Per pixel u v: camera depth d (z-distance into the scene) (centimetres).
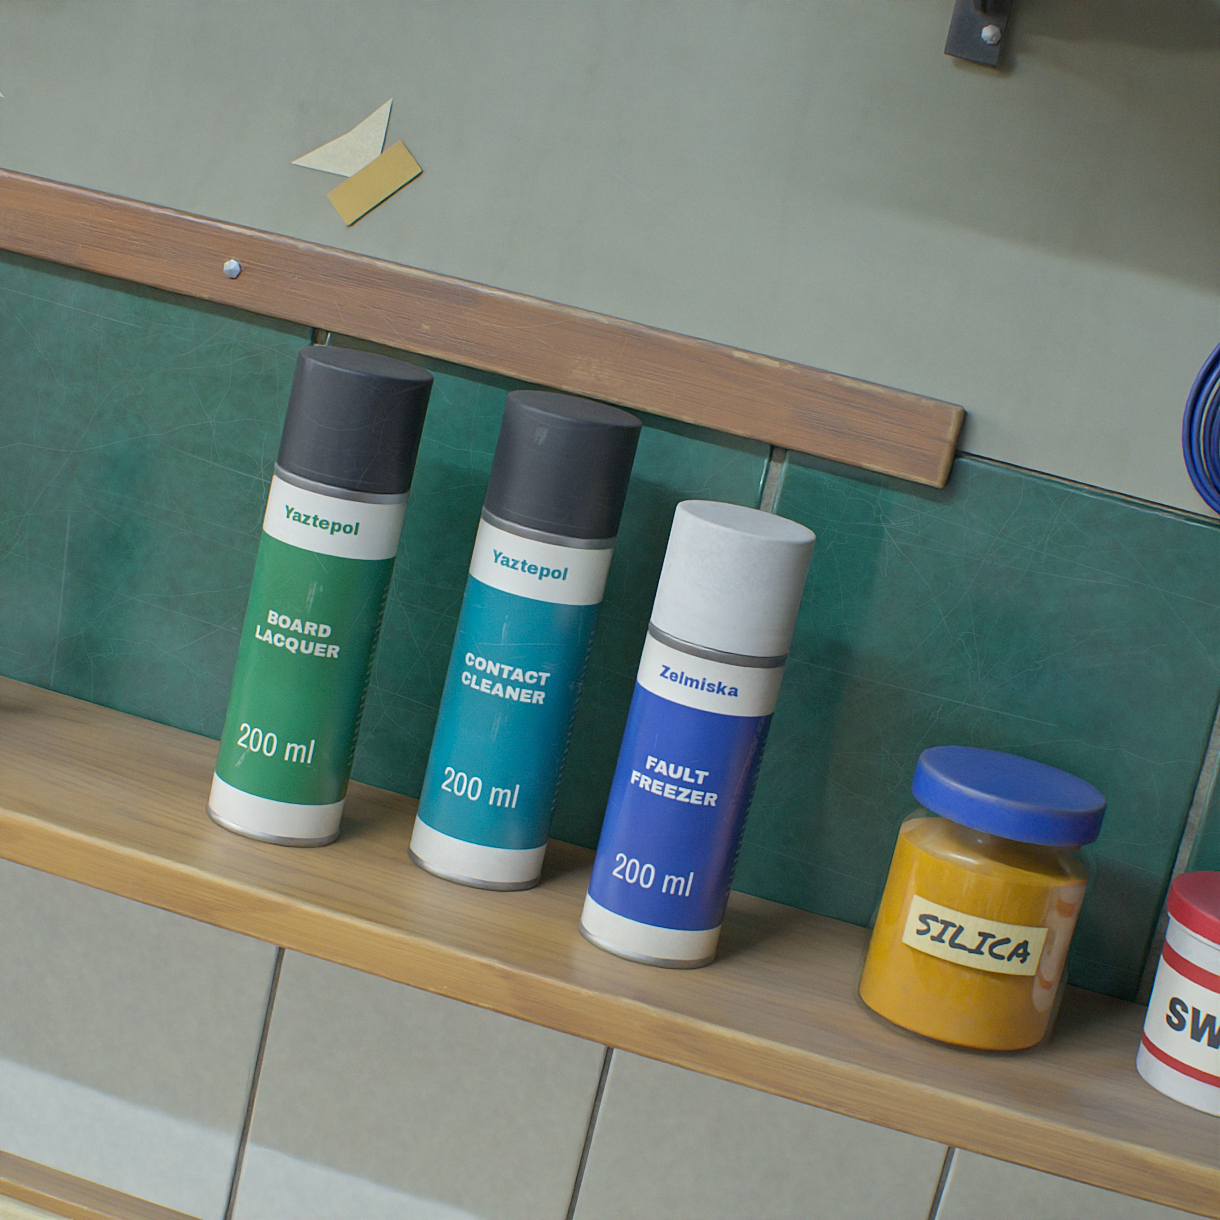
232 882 114.5
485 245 125.5
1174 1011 113.0
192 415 129.9
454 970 112.8
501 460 117.7
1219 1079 111.9
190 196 128.2
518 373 124.9
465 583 128.2
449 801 119.8
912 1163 127.2
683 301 123.8
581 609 118.3
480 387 126.6
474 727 118.9
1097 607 121.8
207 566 130.8
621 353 123.7
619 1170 130.5
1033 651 122.7
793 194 122.0
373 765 130.5
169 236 127.6
